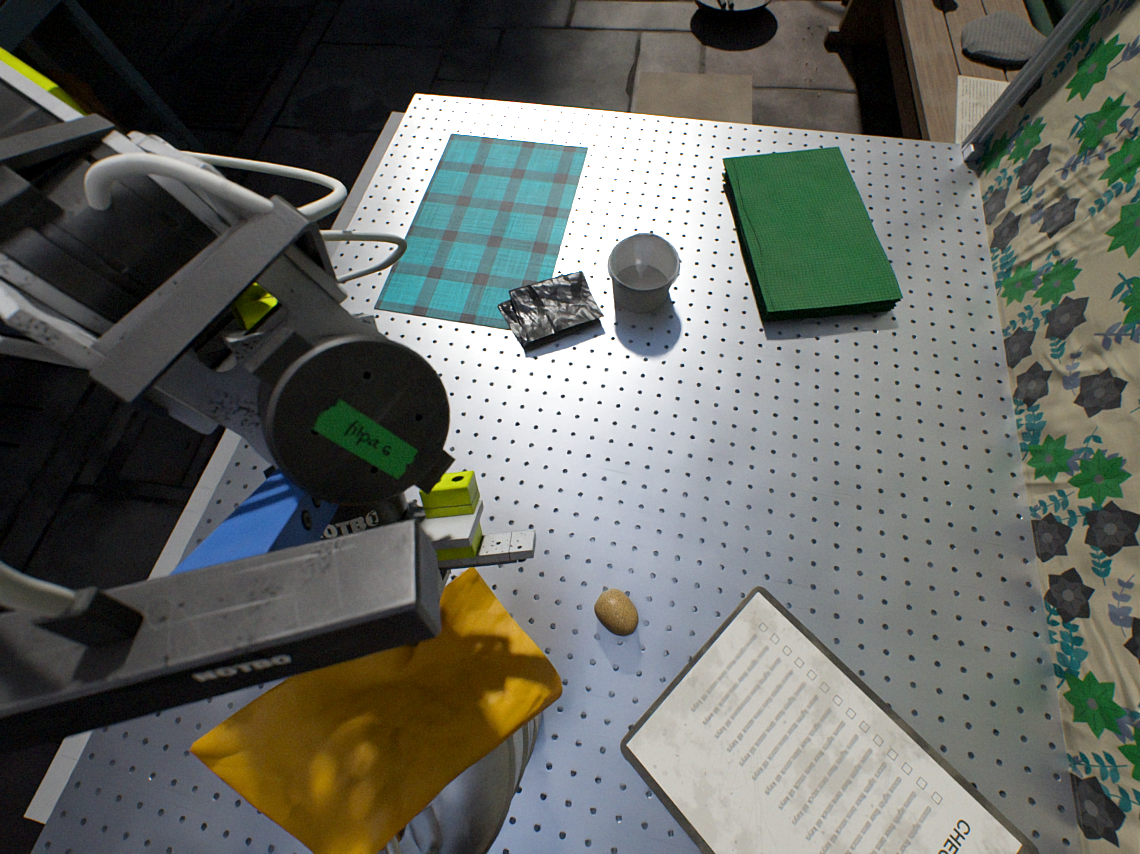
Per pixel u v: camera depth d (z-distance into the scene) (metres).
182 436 1.421
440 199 0.743
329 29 2.210
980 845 0.407
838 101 1.837
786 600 0.494
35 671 0.114
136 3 2.385
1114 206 0.481
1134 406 0.427
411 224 0.725
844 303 0.600
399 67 2.070
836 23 2.024
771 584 0.501
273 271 0.171
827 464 0.547
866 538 0.513
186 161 0.155
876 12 1.845
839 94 1.852
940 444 0.549
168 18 2.317
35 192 0.148
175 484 1.365
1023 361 0.560
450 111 0.825
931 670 0.463
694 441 0.567
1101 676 0.414
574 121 0.798
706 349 0.615
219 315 0.151
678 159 0.750
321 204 0.188
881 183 0.709
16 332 1.382
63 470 1.399
